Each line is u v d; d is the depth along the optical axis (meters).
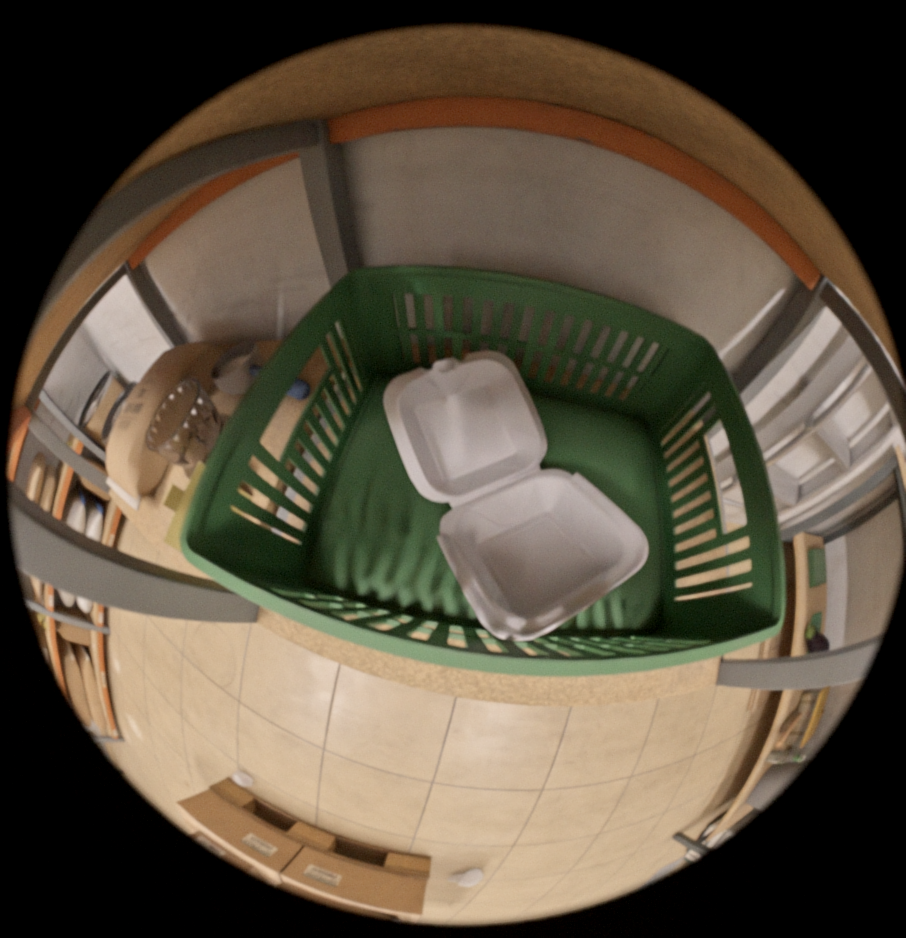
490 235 0.246
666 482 0.283
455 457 0.297
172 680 0.446
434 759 0.487
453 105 0.081
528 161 0.149
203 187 0.100
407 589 0.246
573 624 0.231
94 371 0.469
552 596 0.208
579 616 0.234
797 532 0.489
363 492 0.287
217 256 0.252
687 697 0.513
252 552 0.171
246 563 0.159
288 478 0.213
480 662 0.090
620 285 0.257
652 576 0.249
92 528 0.461
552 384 0.338
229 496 0.144
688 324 0.260
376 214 0.231
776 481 0.388
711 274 0.182
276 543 0.203
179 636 0.547
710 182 0.069
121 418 0.242
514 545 0.257
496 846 0.281
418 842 0.291
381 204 0.218
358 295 0.250
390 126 0.104
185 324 0.395
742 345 0.237
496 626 0.162
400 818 0.355
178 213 0.116
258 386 0.152
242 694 0.509
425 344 0.316
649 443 0.325
